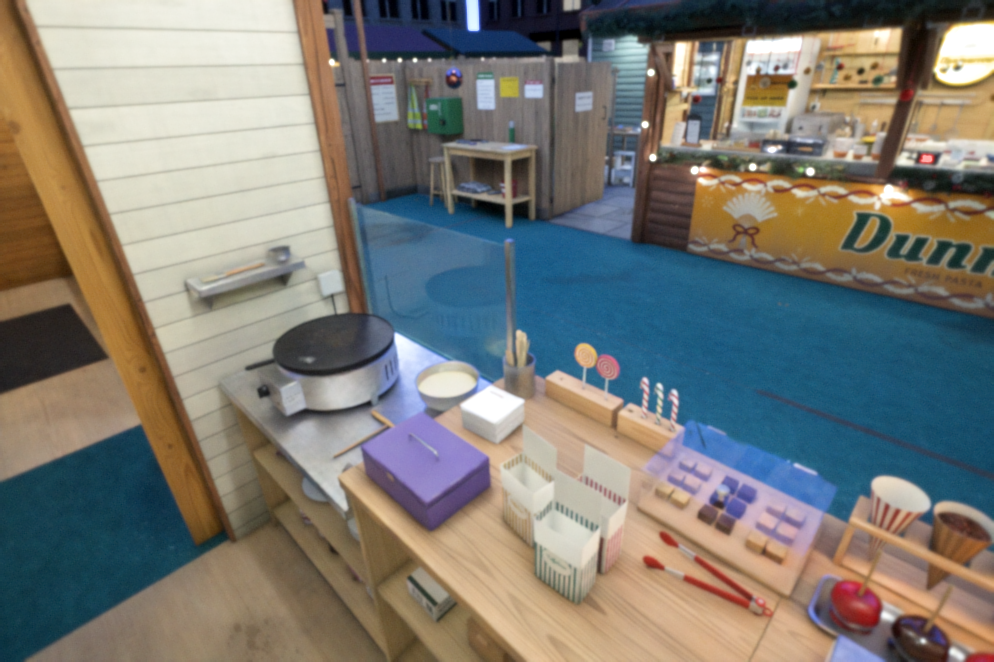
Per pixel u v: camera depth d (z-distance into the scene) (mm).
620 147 10066
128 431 2776
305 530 2007
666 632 833
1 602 1878
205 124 1567
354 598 1739
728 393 2907
